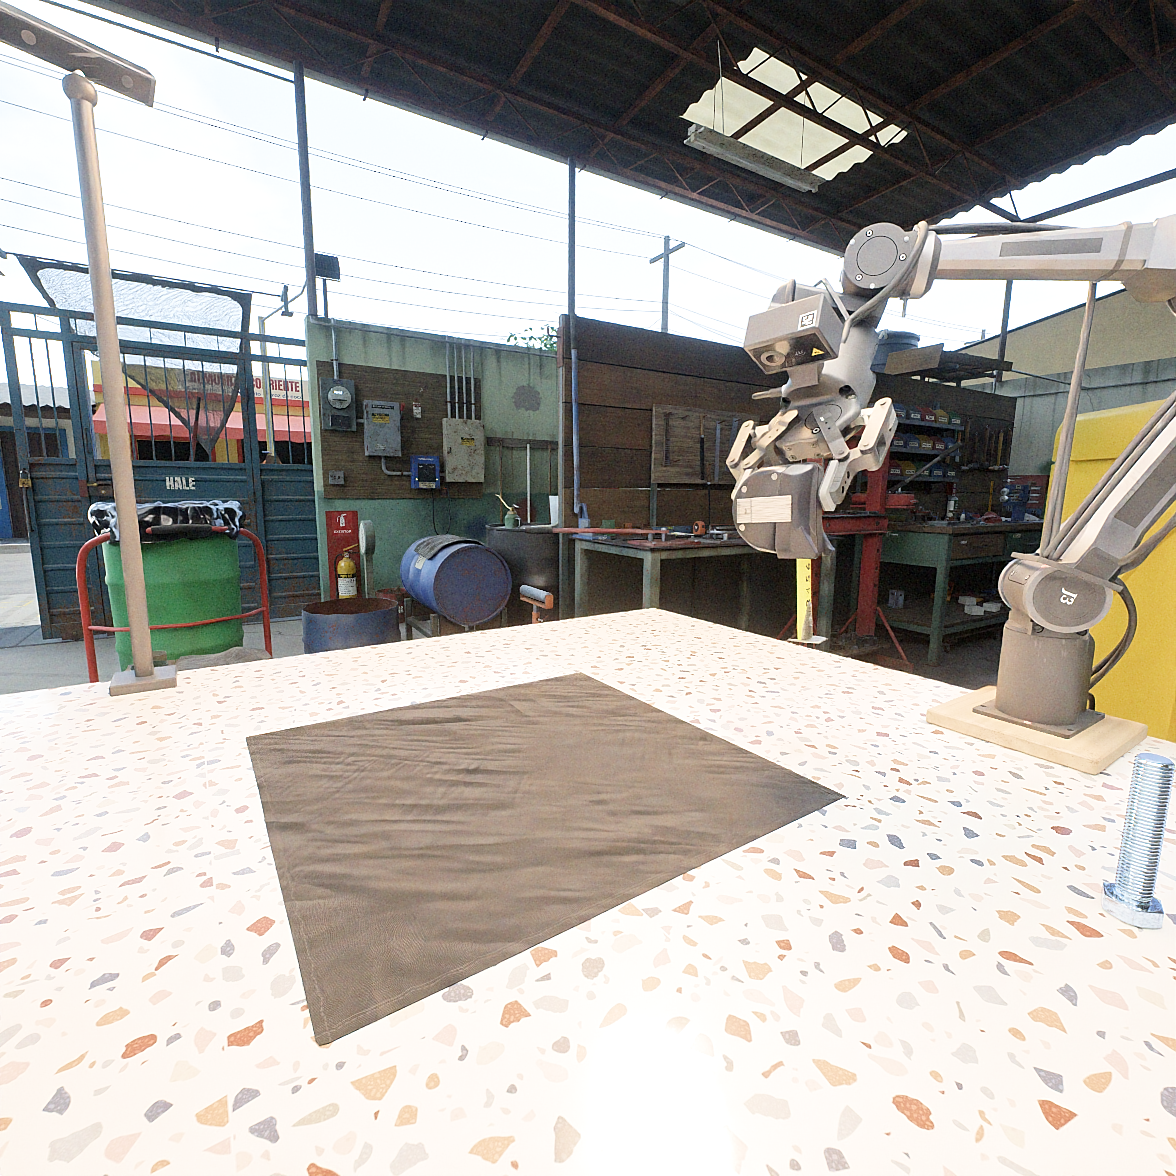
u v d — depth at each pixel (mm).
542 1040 245
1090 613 507
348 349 4560
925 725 581
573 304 5406
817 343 477
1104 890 326
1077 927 311
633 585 3222
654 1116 215
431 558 2833
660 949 294
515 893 332
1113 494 507
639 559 3219
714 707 624
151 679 661
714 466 3296
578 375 2842
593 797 437
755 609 3754
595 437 2938
